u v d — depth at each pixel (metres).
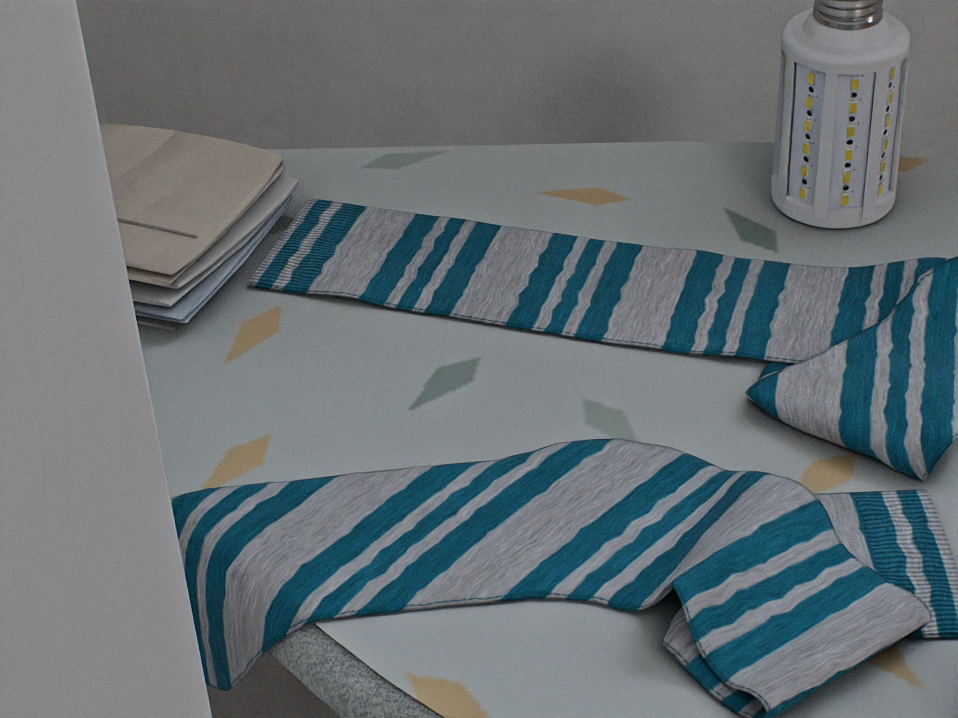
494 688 0.532
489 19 0.966
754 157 0.775
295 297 0.706
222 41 1.058
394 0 0.986
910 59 0.870
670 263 0.707
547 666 0.538
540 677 0.535
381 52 1.010
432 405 0.645
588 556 0.573
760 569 0.545
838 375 0.626
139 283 0.692
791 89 0.702
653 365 0.658
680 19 0.914
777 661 0.523
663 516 0.587
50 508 0.213
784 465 0.608
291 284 0.709
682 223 0.735
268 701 1.414
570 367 0.659
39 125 0.195
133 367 0.223
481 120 1.005
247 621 0.574
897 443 0.596
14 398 0.202
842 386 0.620
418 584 0.566
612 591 0.560
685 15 0.911
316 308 0.699
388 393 0.652
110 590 0.229
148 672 0.243
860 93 0.692
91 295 0.211
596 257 0.714
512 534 0.583
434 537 0.584
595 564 0.570
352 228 0.740
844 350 0.639
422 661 0.543
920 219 0.729
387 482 0.608
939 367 0.624
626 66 0.944
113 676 0.235
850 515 0.582
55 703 0.223
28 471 0.207
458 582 0.566
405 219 0.744
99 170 0.207
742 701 0.520
